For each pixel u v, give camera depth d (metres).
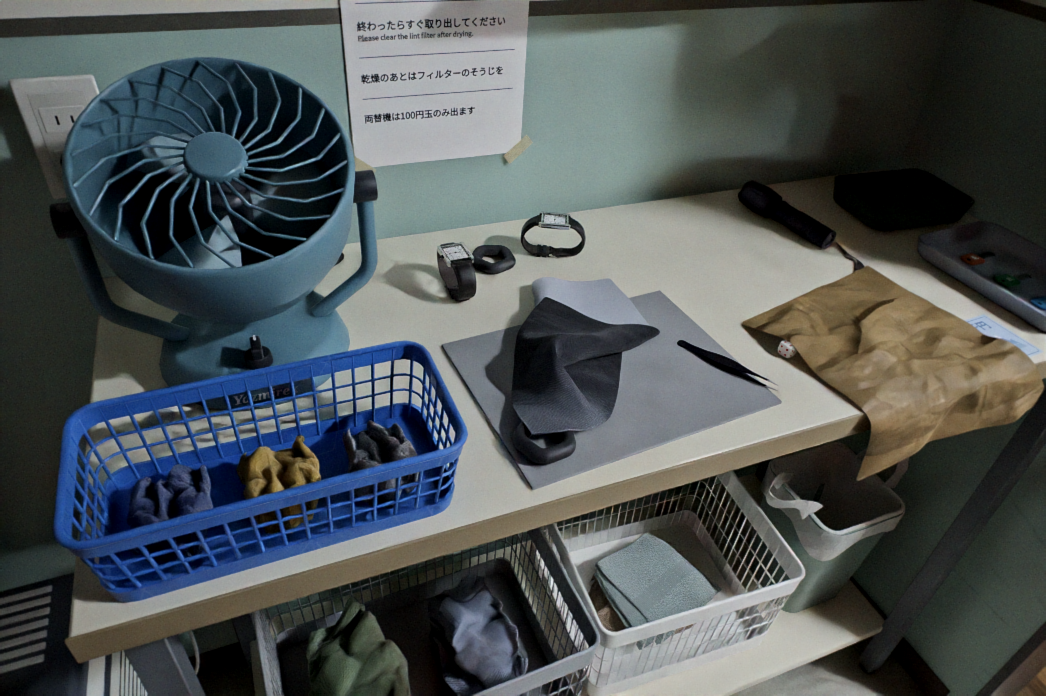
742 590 1.324
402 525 0.559
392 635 1.250
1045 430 0.969
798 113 1.050
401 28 0.768
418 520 0.563
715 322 0.799
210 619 0.511
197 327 0.679
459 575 1.311
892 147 1.169
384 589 1.322
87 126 0.551
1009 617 1.168
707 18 0.901
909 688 1.374
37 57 0.664
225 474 0.584
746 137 1.041
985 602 1.205
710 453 0.640
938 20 1.044
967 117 1.073
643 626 1.054
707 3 0.888
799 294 0.855
